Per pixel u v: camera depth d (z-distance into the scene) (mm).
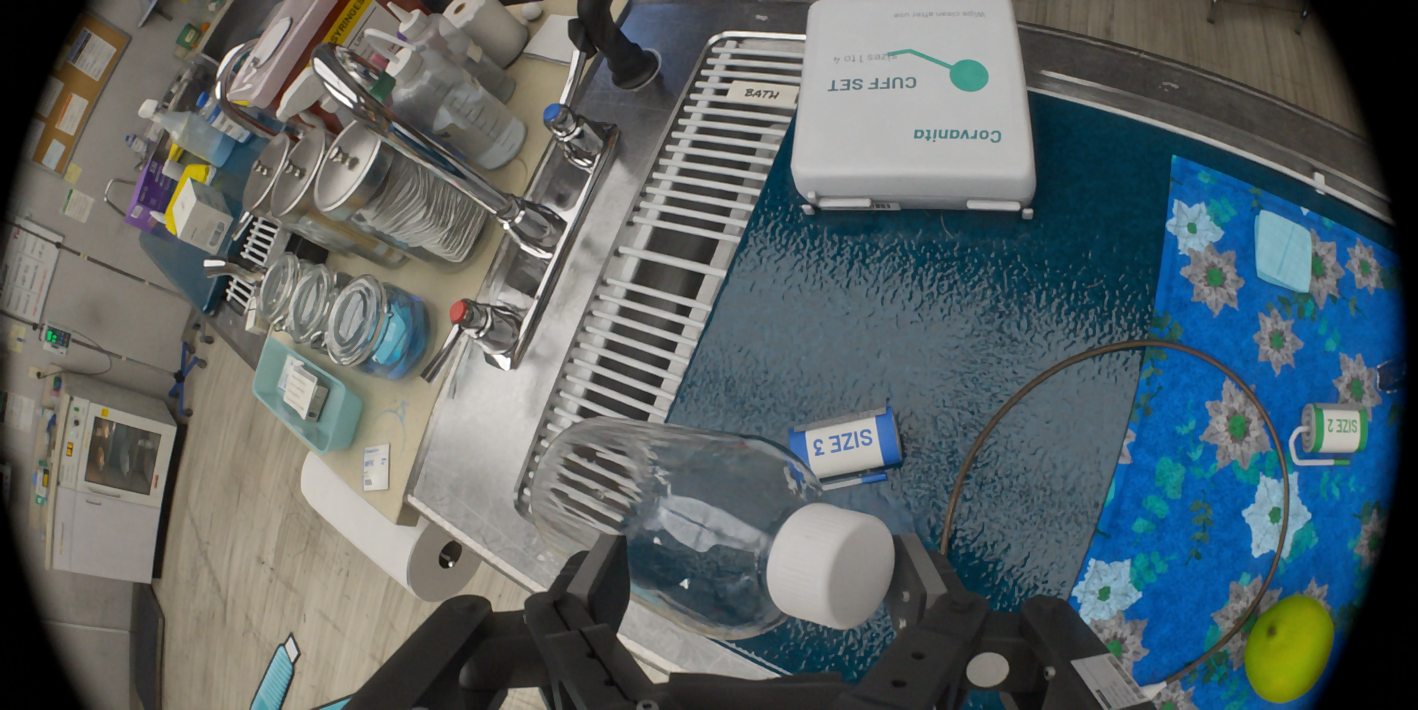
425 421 616
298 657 1913
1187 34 1187
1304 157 321
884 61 413
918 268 422
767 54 568
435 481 590
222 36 2563
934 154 380
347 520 758
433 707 93
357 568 1870
